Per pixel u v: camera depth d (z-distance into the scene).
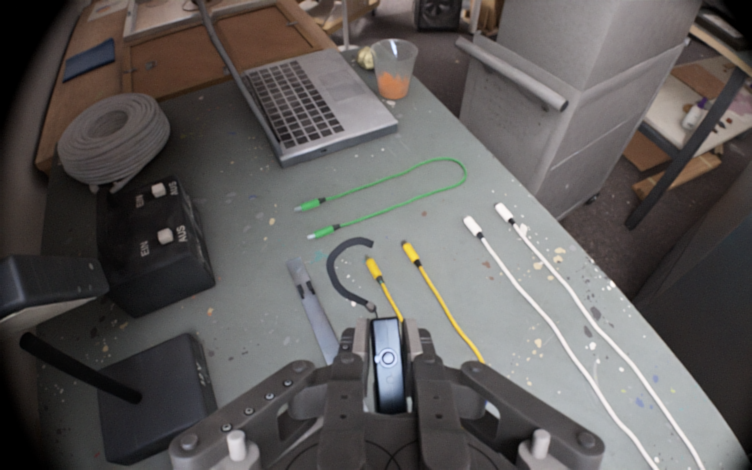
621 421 0.329
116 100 0.523
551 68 0.773
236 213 0.466
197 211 0.457
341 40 2.377
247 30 0.848
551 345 0.373
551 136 0.857
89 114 0.503
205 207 0.471
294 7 0.957
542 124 0.863
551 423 0.110
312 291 0.391
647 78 0.952
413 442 0.103
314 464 0.094
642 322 0.389
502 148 1.015
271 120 0.545
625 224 1.501
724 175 1.733
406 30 2.480
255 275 0.414
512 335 0.379
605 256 1.417
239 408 0.113
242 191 0.488
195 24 0.872
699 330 0.864
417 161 0.527
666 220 1.535
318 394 0.136
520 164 0.989
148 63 0.764
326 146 0.518
